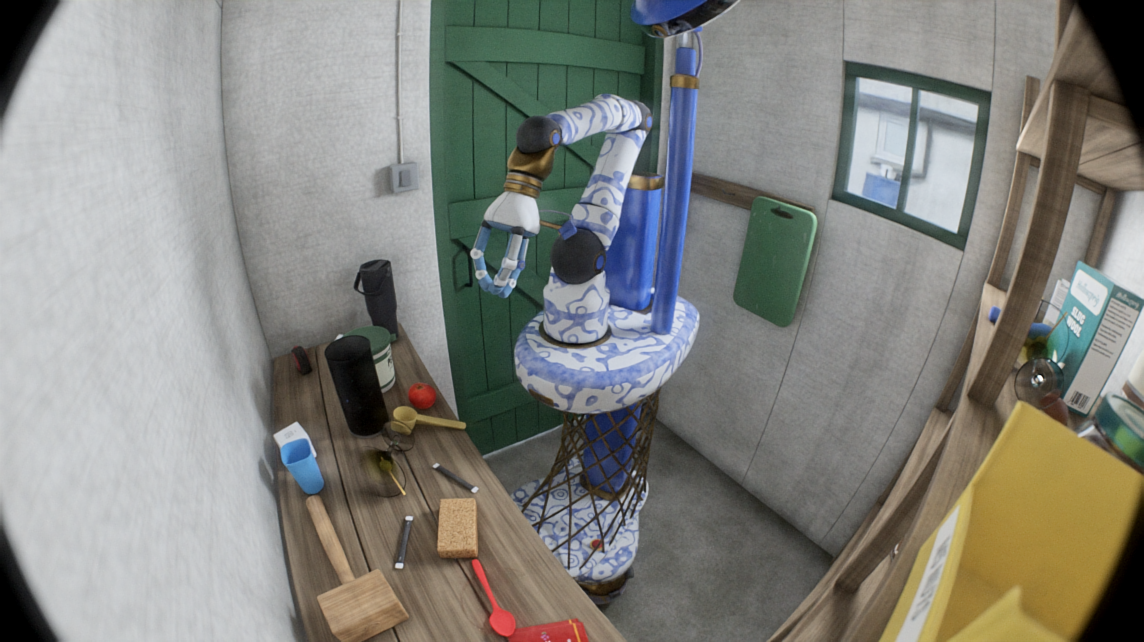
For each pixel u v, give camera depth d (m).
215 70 0.624
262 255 0.956
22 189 0.100
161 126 0.357
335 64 0.855
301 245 1.018
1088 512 0.083
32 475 0.088
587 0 1.220
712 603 1.229
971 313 0.785
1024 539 0.118
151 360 0.303
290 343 1.102
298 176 0.935
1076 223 0.451
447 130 1.199
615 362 0.837
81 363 0.168
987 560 0.138
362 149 1.011
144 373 0.280
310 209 0.994
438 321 1.381
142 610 0.140
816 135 1.083
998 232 0.665
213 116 0.646
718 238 1.556
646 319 0.993
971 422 0.284
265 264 0.971
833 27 0.877
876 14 0.742
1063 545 0.094
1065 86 0.144
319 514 0.607
